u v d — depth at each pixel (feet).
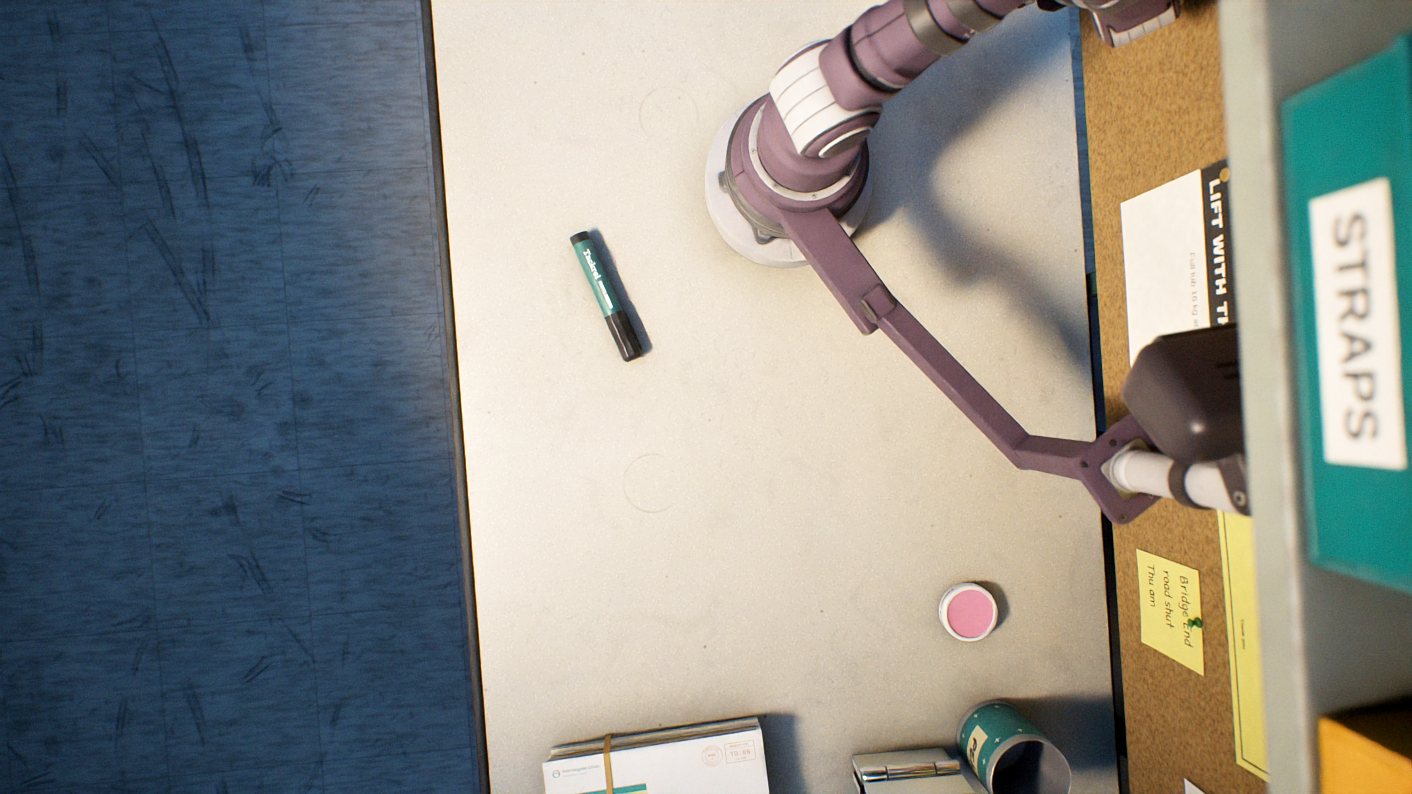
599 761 2.567
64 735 5.248
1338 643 0.842
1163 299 2.250
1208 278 2.053
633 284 2.709
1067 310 2.813
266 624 5.329
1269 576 0.874
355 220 5.347
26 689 5.229
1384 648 0.845
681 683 2.731
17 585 5.220
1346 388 0.772
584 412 2.701
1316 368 0.808
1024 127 2.797
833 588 2.764
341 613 5.361
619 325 2.640
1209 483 1.467
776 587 2.750
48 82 5.209
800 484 2.753
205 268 5.284
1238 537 2.001
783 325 2.745
